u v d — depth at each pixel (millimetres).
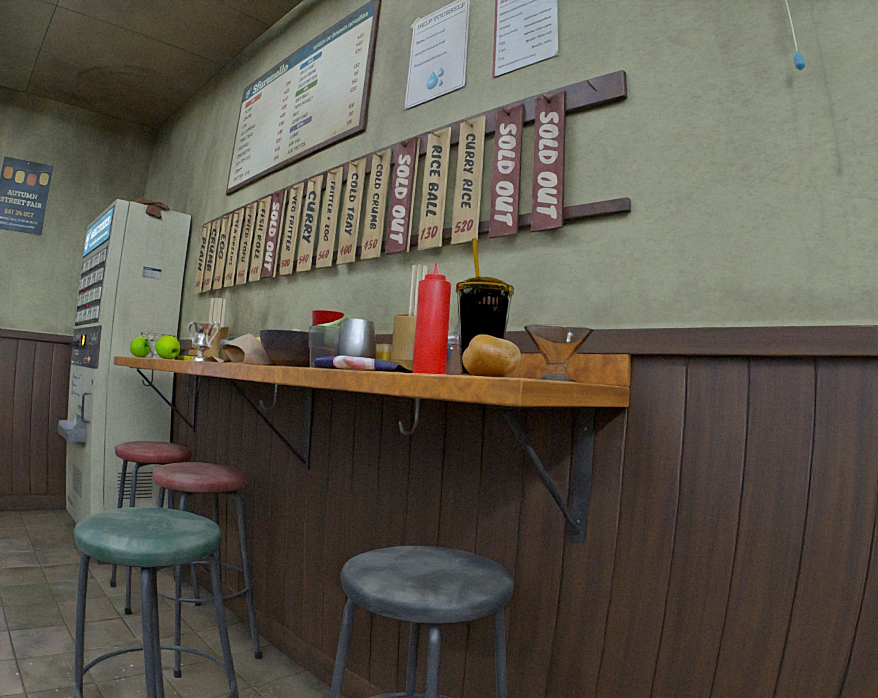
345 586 804
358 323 1145
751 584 727
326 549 1447
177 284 2299
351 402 1422
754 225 782
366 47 1533
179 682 1272
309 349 1171
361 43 1555
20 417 2526
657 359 882
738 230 800
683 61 875
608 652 872
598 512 926
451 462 1171
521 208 1106
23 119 2465
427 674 727
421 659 1172
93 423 2016
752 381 768
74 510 2248
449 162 1261
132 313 2146
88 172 2787
